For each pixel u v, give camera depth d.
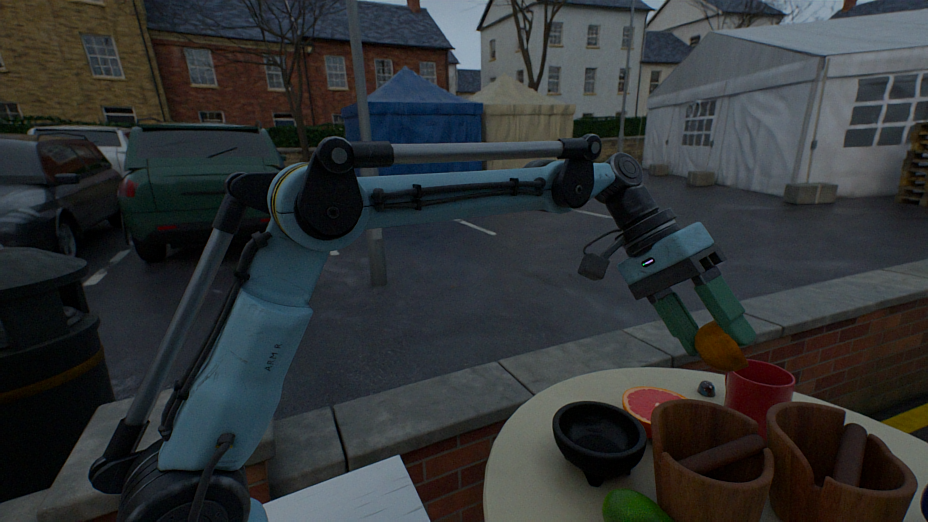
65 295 2.003
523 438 0.725
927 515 0.561
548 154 0.417
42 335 1.752
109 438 1.095
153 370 0.384
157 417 1.161
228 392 0.343
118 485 0.383
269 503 0.637
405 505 0.621
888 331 2.376
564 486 0.630
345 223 0.345
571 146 0.427
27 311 1.709
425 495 1.393
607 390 0.853
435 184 0.402
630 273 0.545
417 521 0.597
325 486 0.660
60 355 1.799
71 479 0.978
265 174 0.384
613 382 0.879
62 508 0.922
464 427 1.363
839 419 0.597
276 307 0.362
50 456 1.816
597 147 0.445
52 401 1.794
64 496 0.936
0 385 1.686
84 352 1.885
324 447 1.258
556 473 0.653
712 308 0.486
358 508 0.620
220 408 0.341
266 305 0.354
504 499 0.610
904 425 2.363
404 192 0.377
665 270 0.505
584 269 0.494
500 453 0.693
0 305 1.649
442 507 1.433
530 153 0.405
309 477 1.183
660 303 0.539
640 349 1.766
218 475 0.347
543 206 0.480
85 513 0.940
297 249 0.381
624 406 0.732
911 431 2.322
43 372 1.760
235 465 0.358
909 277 2.545
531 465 0.668
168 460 0.345
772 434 0.565
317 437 1.299
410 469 1.347
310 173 0.324
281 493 1.161
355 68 4.142
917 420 2.404
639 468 0.662
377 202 0.370
